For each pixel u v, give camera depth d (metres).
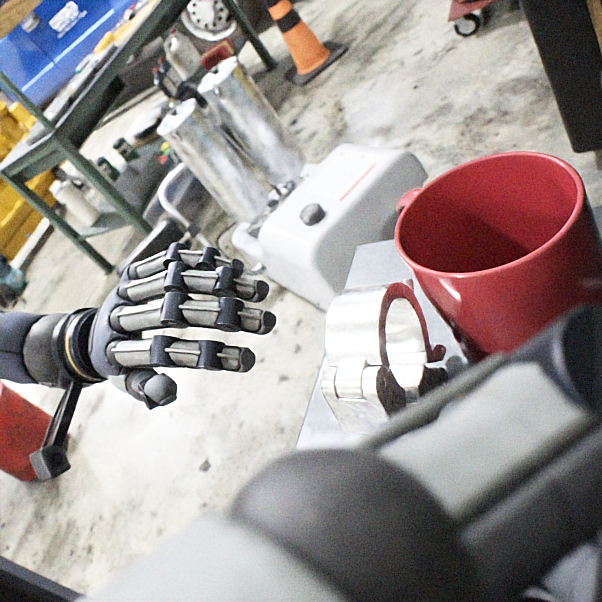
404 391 0.246
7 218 3.998
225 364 0.257
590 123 1.200
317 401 0.343
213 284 0.275
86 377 0.410
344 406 0.244
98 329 0.326
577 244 0.200
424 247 0.275
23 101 2.077
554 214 0.248
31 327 0.481
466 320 0.239
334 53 2.797
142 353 0.278
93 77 2.413
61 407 0.420
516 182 0.250
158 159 2.611
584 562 0.076
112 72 2.430
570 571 0.077
